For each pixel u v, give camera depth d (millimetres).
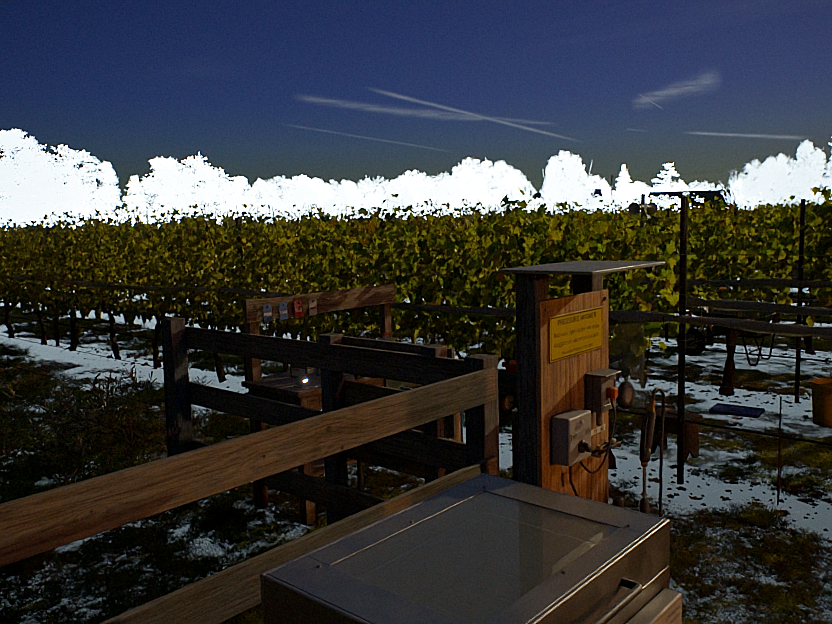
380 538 1913
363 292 5382
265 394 4678
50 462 5788
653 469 5293
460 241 5873
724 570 3798
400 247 6243
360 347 3724
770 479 5023
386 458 3805
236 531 4339
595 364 2650
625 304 5034
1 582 3854
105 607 3604
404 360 3514
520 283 2399
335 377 3907
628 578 1809
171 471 1989
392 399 2626
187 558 4087
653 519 1985
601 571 1703
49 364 10272
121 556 4148
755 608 3429
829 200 6569
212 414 7237
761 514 4346
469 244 6005
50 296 10642
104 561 4113
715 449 5766
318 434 2374
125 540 4357
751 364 8903
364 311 6617
